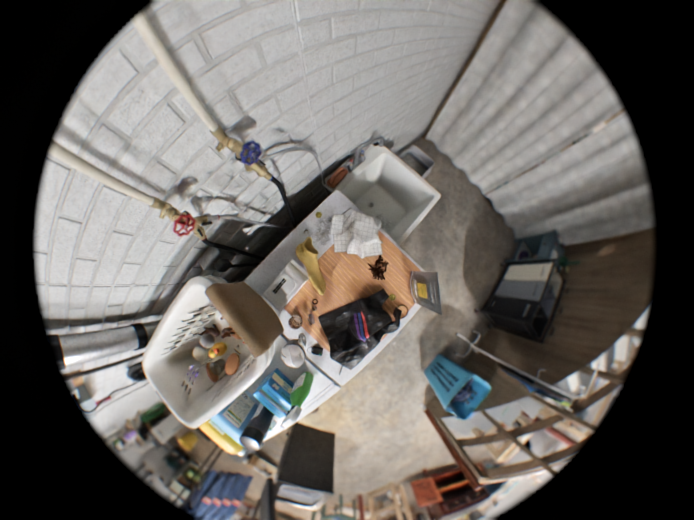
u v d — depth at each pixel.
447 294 1.647
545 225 1.265
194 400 0.398
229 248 0.548
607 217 0.489
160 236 0.349
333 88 0.452
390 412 1.414
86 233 0.127
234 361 0.544
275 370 0.600
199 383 0.479
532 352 0.894
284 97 0.365
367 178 1.073
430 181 1.859
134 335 0.310
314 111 0.488
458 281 1.671
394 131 1.160
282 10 0.149
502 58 0.561
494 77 0.738
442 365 1.337
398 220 1.227
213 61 0.169
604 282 0.494
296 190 0.815
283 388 0.541
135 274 0.314
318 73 0.364
